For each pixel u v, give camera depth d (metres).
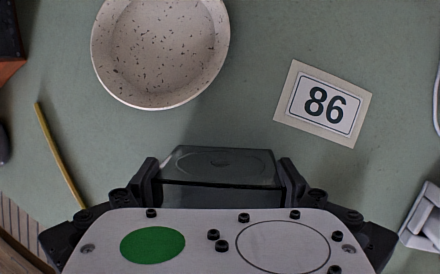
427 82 0.188
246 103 0.205
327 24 0.186
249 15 0.189
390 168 0.209
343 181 0.215
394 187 0.213
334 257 0.068
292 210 0.093
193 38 0.191
